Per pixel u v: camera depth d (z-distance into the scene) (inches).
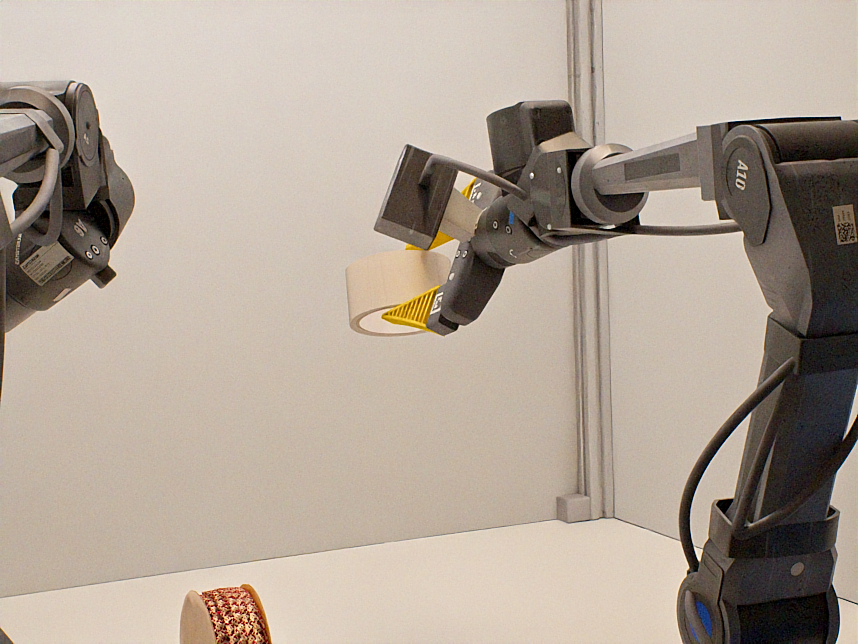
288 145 81.42
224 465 81.37
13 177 46.20
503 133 58.04
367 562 81.30
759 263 45.26
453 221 59.66
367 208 83.16
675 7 80.57
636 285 84.96
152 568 80.42
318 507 83.32
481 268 60.37
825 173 44.62
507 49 85.36
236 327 81.10
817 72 72.28
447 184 59.61
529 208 56.97
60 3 76.97
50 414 78.11
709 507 81.07
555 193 54.90
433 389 85.17
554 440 87.94
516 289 86.51
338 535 83.82
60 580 78.84
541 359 87.33
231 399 81.26
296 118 81.48
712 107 78.63
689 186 49.42
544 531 85.93
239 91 80.33
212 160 80.08
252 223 81.03
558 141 57.02
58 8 76.96
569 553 81.69
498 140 58.19
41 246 47.94
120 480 79.54
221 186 80.33
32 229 47.61
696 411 81.38
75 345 78.30
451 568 79.76
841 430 46.38
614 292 86.71
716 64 78.16
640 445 85.69
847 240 44.70
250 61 80.43
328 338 82.88
